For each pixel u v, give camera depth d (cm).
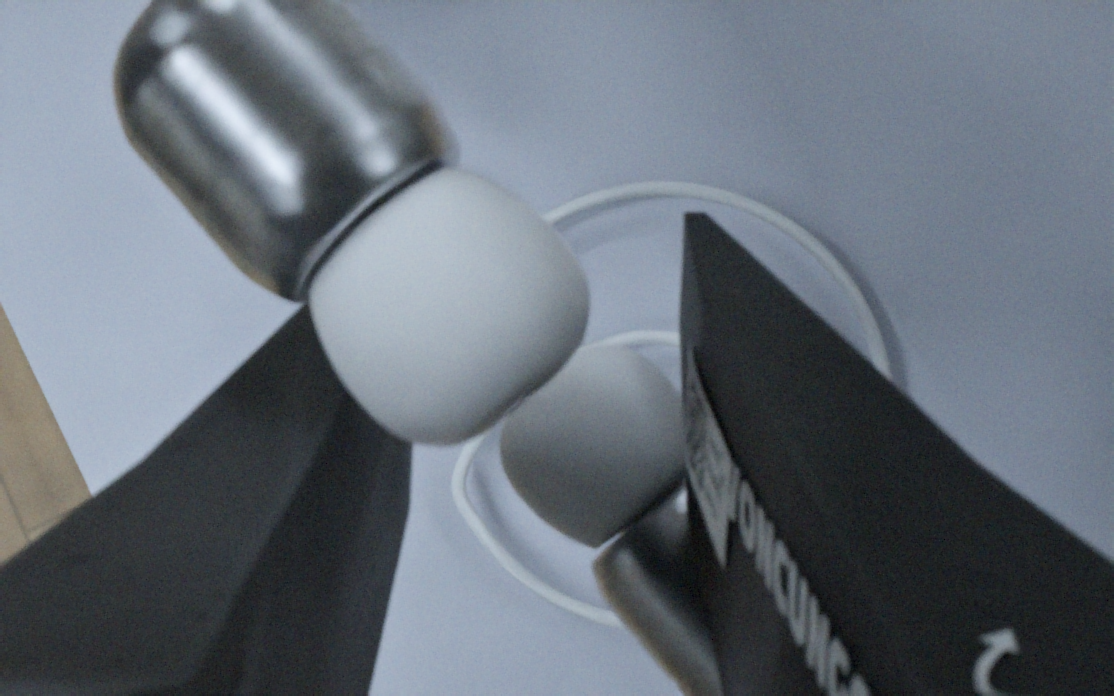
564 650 24.8
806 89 24.3
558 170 25.3
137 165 27.2
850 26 24.2
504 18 25.7
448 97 25.9
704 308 10.2
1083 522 22.8
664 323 24.7
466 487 25.4
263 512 8.8
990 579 7.4
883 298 23.8
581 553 24.8
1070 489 22.9
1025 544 7.6
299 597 9.3
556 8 25.5
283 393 10.0
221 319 26.6
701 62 24.8
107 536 8.8
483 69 25.7
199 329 26.7
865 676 7.4
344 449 9.9
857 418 8.8
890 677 7.1
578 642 24.7
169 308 26.9
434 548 25.4
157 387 26.9
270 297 26.4
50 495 27.2
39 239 27.6
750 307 10.1
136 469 9.4
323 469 9.5
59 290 27.4
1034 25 23.4
